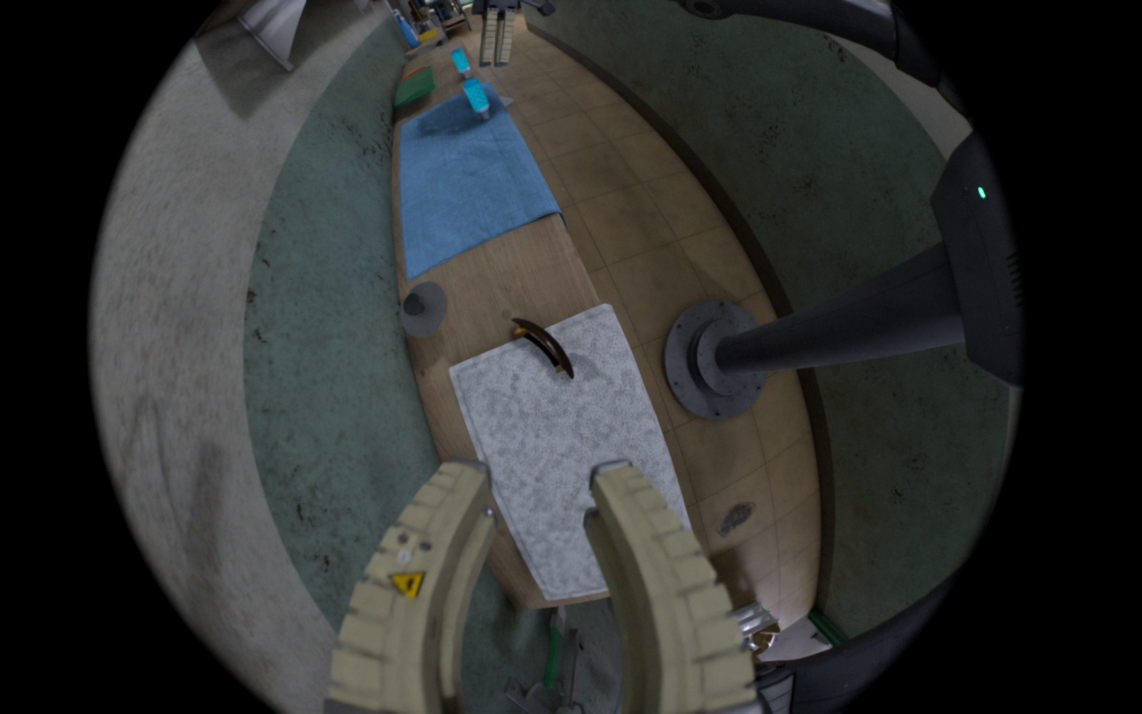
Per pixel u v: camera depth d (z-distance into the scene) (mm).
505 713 81
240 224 105
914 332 143
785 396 983
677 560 56
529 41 1837
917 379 284
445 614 53
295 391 147
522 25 2026
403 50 647
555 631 255
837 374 703
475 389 317
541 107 1506
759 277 1094
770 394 1001
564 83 1545
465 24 2430
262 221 131
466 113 429
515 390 310
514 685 131
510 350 319
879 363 464
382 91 424
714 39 489
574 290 324
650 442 276
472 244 357
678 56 728
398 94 437
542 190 353
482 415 310
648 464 271
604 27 970
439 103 459
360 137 321
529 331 305
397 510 201
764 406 997
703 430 1031
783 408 975
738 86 582
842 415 686
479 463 100
